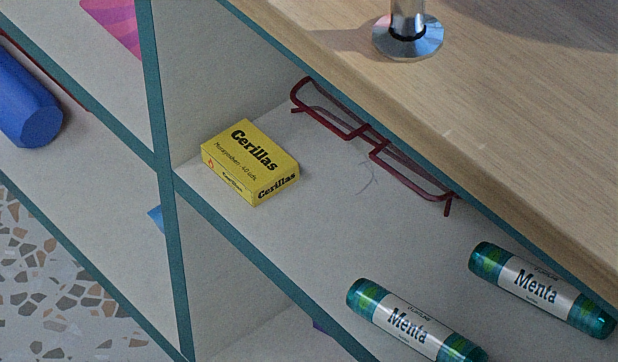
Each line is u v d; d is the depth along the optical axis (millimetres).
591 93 848
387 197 1120
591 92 848
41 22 1269
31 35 1261
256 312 1307
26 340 1458
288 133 1167
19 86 1450
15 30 1274
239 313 1295
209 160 1148
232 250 1247
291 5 914
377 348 1044
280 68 1165
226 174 1137
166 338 1324
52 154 1464
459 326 1048
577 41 872
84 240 1397
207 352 1299
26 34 1263
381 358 1039
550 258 829
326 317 1068
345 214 1115
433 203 1112
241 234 1114
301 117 1175
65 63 1237
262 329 1318
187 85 1121
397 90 865
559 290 1032
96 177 1441
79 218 1413
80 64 1235
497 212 831
